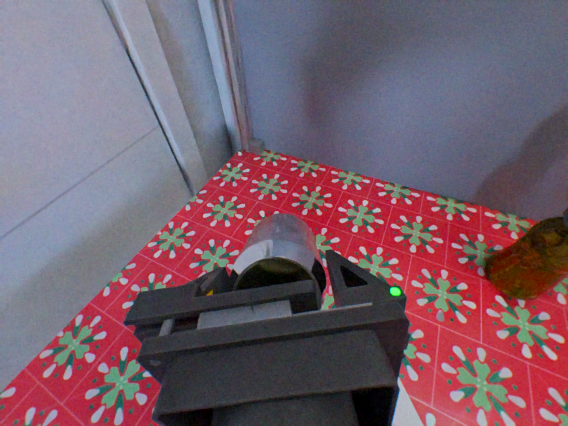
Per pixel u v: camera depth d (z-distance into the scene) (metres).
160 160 0.620
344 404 0.087
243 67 0.485
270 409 0.078
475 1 0.289
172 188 0.687
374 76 0.391
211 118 0.737
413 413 0.274
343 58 0.393
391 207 0.471
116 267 0.597
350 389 0.077
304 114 0.496
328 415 0.079
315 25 0.379
